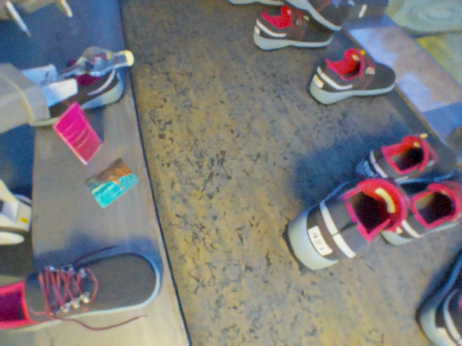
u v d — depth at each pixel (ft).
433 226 1.519
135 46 2.754
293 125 2.245
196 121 2.244
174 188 1.944
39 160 2.039
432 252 1.722
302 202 1.907
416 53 2.857
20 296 1.433
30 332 3.417
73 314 1.316
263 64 2.622
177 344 1.450
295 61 2.664
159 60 2.632
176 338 1.466
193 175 1.998
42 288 1.188
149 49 2.725
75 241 1.730
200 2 3.228
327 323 1.512
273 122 2.255
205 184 1.964
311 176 2.011
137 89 2.426
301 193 1.941
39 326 1.329
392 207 1.122
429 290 1.595
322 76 2.113
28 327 1.229
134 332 1.473
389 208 1.162
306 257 1.123
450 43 3.511
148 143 2.130
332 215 1.018
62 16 3.107
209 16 3.056
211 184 1.965
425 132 2.260
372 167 1.735
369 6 3.072
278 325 1.510
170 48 2.732
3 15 1.280
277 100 2.381
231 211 1.867
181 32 2.881
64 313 1.248
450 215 1.498
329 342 1.459
